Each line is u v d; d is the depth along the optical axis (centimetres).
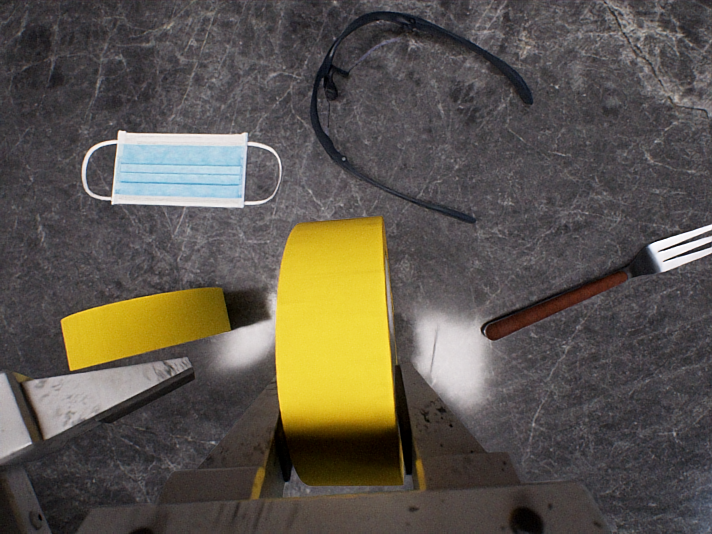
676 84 32.8
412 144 34.4
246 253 35.2
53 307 36.5
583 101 33.4
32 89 38.1
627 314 32.0
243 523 7.7
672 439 31.1
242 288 35.0
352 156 34.8
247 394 34.4
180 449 34.6
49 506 35.3
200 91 36.5
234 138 35.8
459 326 33.1
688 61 32.8
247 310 34.8
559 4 34.1
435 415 11.9
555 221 33.0
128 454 35.0
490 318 33.0
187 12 37.1
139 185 36.4
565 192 33.1
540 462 31.9
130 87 37.2
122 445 35.1
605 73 33.4
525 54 34.1
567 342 32.3
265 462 10.6
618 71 33.3
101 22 37.9
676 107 32.7
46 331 36.4
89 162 37.1
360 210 34.5
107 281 36.2
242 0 36.7
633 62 33.2
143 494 34.6
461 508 7.7
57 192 37.2
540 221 33.1
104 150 37.0
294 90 35.7
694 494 30.7
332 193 34.8
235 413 34.4
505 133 33.8
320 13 35.9
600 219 32.7
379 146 34.7
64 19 38.3
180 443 34.6
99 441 35.3
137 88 37.1
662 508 30.9
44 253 36.9
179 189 36.0
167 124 36.6
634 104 33.0
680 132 32.5
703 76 32.6
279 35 36.2
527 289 32.8
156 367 13.3
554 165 33.3
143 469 34.8
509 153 33.7
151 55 37.2
